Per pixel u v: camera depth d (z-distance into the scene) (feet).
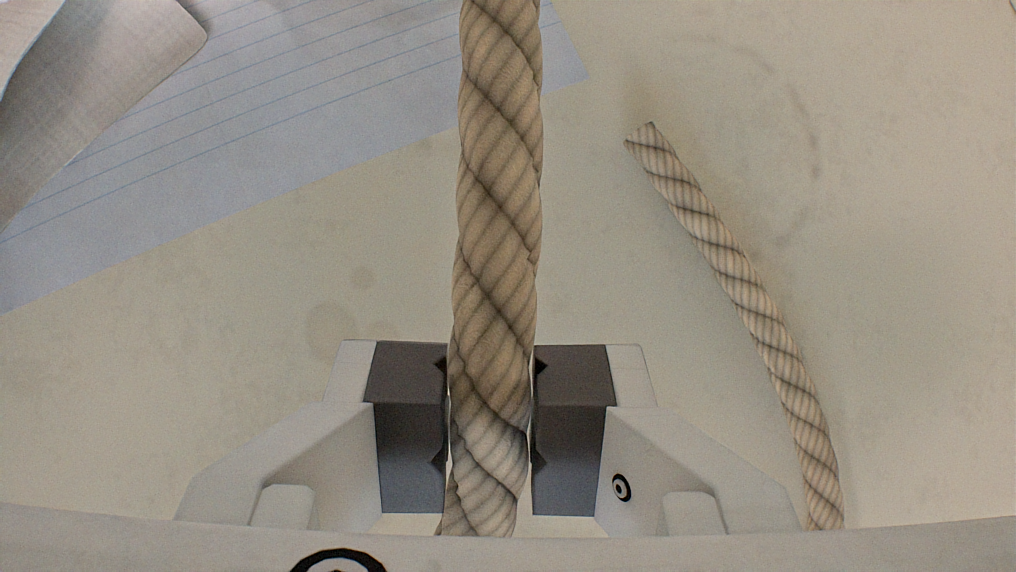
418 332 0.734
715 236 0.743
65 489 0.673
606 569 0.206
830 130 0.818
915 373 0.780
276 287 0.727
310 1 0.779
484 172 0.330
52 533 0.209
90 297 0.706
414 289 0.740
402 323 0.734
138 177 0.730
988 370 0.791
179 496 0.685
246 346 0.715
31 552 0.200
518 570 0.206
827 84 0.827
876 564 0.203
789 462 0.749
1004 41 0.874
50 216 0.714
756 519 0.257
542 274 0.756
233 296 0.722
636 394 0.329
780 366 0.731
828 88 0.827
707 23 0.823
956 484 0.765
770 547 0.214
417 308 0.738
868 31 0.848
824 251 0.792
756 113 0.810
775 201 0.795
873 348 0.780
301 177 0.746
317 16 0.777
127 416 0.692
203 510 0.257
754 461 0.746
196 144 0.741
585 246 0.765
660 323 0.760
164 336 0.708
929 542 0.211
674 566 0.207
